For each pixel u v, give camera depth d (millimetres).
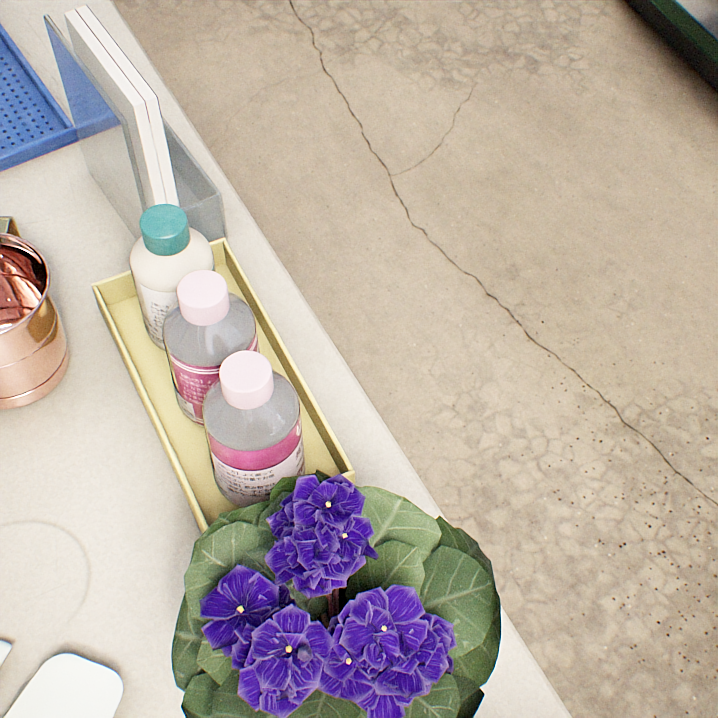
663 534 1720
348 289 1977
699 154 2150
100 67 820
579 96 2237
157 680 724
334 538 569
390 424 1826
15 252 808
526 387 1864
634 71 2274
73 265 908
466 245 2031
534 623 1643
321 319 1941
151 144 821
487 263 2008
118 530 781
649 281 1985
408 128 2191
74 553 772
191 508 780
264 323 852
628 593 1669
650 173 2125
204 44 2320
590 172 2127
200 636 614
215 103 2228
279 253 2022
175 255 789
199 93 2243
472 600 597
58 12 1073
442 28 2347
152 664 730
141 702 717
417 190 2104
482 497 1754
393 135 2181
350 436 821
